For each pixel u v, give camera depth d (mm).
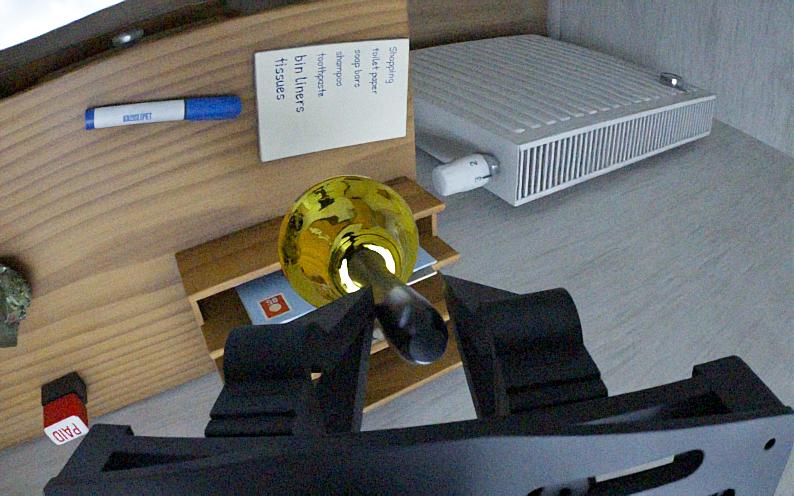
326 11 407
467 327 139
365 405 459
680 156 942
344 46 424
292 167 468
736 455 69
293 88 420
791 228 710
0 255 339
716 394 80
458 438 65
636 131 812
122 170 380
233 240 455
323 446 67
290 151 449
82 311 414
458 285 160
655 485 71
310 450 67
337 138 468
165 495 71
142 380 487
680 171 886
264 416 96
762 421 67
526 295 111
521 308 108
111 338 445
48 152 332
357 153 497
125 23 930
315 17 405
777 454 70
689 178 862
